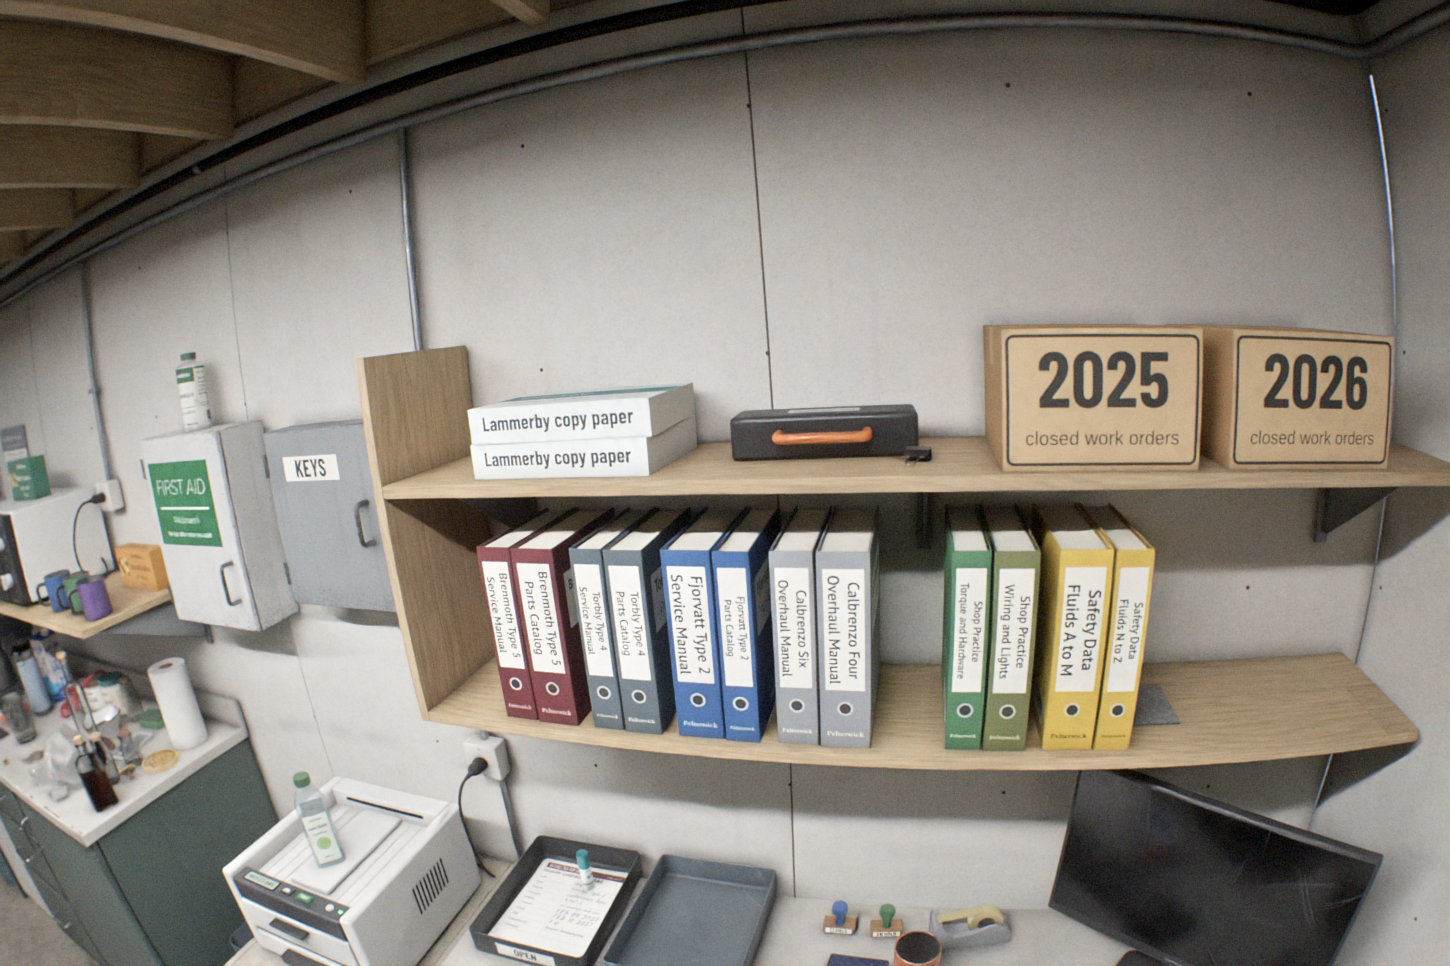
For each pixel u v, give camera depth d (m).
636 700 1.057
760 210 1.103
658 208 1.143
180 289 1.475
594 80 1.114
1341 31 0.752
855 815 1.322
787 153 1.069
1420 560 0.808
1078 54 0.911
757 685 1.003
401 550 1.114
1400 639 0.852
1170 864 0.918
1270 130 0.850
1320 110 0.810
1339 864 0.693
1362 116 0.784
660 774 1.413
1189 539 1.042
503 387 1.294
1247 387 0.733
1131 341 0.762
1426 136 0.653
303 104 1.267
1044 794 1.211
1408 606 0.836
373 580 1.365
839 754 0.973
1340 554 0.967
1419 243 0.744
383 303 1.322
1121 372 0.774
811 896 1.398
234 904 1.627
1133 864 0.972
